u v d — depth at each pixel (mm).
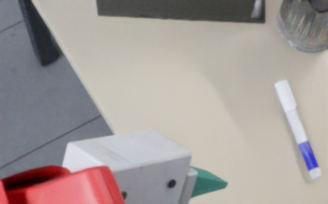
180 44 1121
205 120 1085
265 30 1132
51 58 1879
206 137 1077
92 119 1859
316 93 1102
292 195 1053
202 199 1048
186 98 1095
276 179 1060
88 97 1877
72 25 1127
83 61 1109
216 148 1072
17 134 1842
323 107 1095
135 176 484
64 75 1893
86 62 1109
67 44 1117
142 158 491
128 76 1103
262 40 1126
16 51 1911
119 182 473
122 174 473
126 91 1096
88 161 474
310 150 1059
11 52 1910
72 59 1110
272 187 1056
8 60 1903
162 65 1110
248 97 1097
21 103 1867
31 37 1771
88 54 1113
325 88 1105
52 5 1136
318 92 1102
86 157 474
